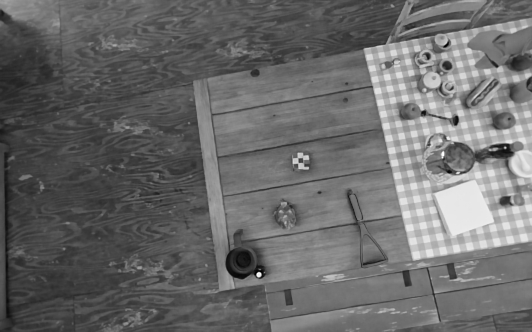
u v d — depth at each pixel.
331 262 1.260
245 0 2.323
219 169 1.355
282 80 1.403
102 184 2.163
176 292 2.009
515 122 1.241
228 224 1.314
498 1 2.186
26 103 2.307
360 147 1.329
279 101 1.387
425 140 1.314
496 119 1.266
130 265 2.058
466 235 1.240
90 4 2.410
